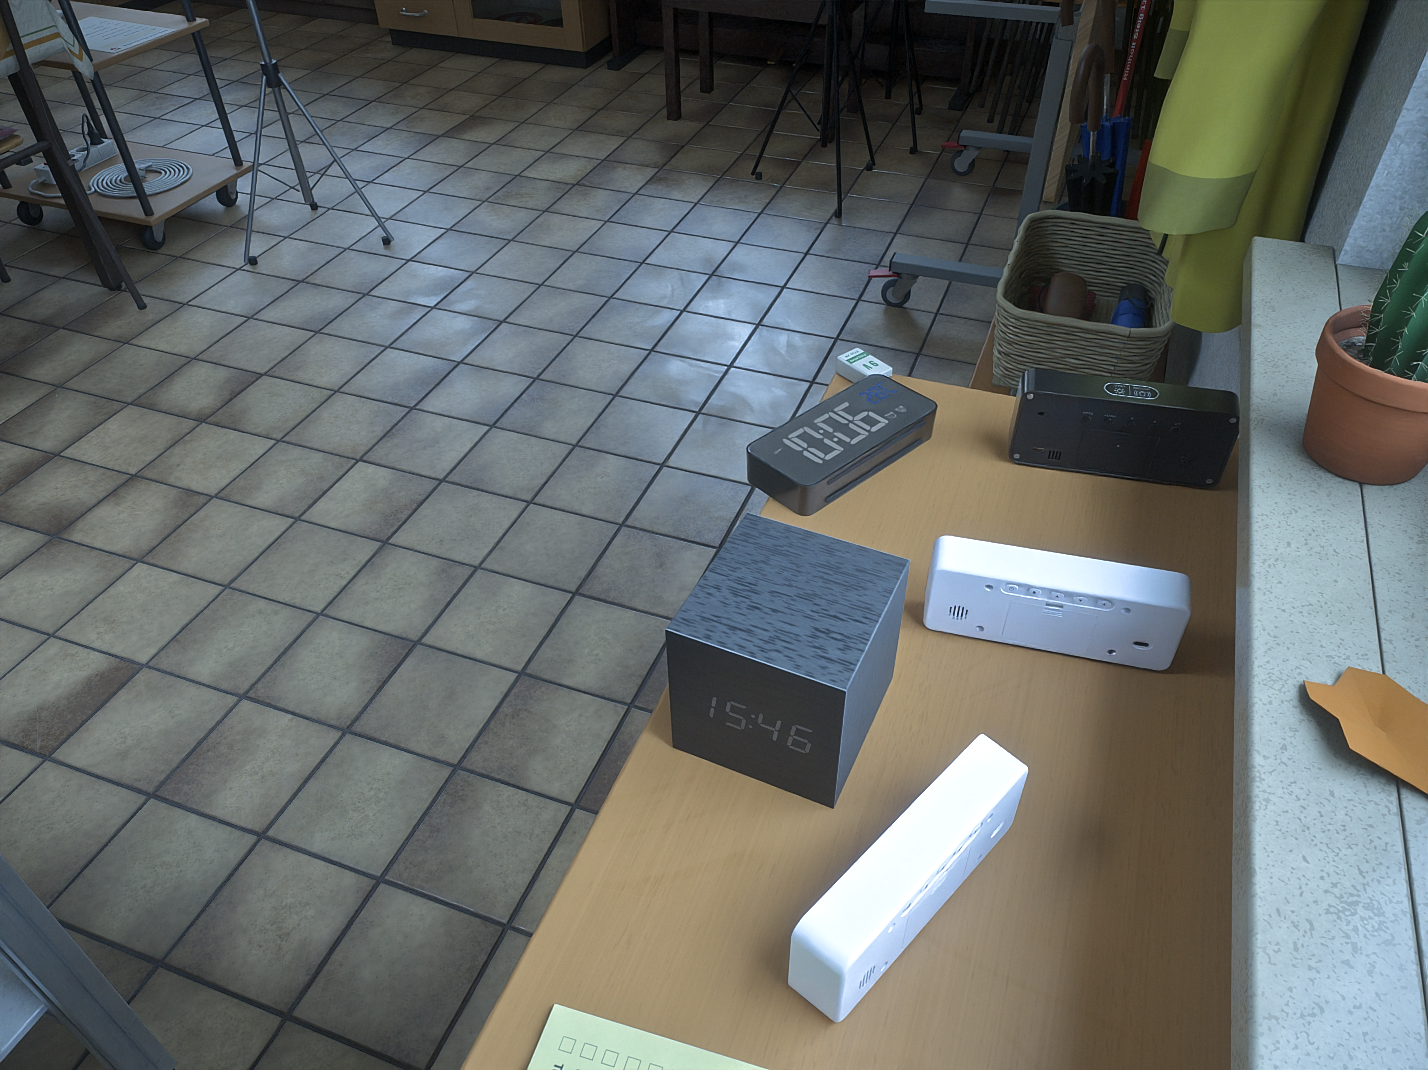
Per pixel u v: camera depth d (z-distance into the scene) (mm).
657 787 616
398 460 2212
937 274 2558
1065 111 2090
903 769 624
